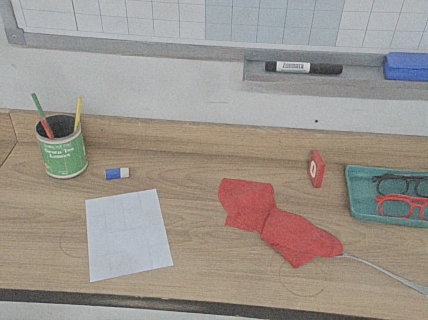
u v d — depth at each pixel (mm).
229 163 970
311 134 939
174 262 780
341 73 821
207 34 827
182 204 879
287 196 902
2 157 969
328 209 879
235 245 809
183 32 828
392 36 806
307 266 781
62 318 1447
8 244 804
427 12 779
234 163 971
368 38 811
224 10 798
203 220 850
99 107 961
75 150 896
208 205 879
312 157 914
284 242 799
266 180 934
